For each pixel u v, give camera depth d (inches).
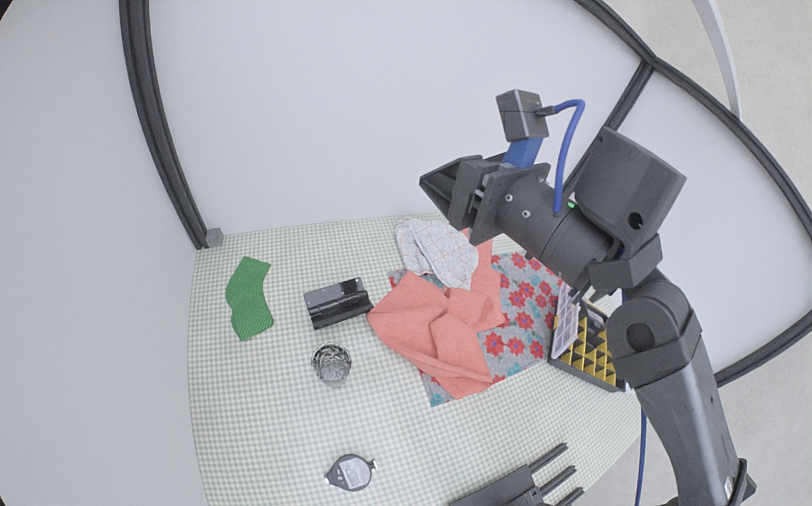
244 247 24.19
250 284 21.98
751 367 11.44
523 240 8.61
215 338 18.37
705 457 2.89
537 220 7.93
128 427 6.76
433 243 28.10
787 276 8.57
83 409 4.08
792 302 7.74
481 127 24.39
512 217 8.57
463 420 19.74
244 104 15.18
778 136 7.61
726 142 13.83
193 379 15.75
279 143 19.09
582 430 20.59
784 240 8.85
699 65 14.04
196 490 9.96
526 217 8.11
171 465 8.90
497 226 9.52
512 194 8.49
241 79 13.57
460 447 18.29
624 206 5.59
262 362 18.62
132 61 7.22
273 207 24.20
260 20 10.80
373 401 19.24
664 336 4.74
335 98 17.77
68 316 4.77
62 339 4.08
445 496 15.55
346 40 14.24
